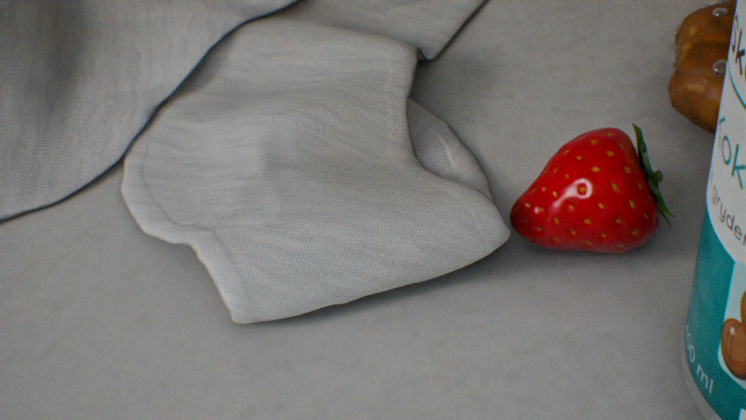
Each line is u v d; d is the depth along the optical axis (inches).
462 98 17.02
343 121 16.00
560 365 13.94
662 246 15.11
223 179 15.61
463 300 14.60
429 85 17.21
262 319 14.20
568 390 13.71
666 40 17.76
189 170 15.95
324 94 16.24
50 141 16.38
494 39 17.86
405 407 13.60
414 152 15.97
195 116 16.61
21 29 17.32
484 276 14.85
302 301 14.17
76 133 16.56
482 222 14.40
